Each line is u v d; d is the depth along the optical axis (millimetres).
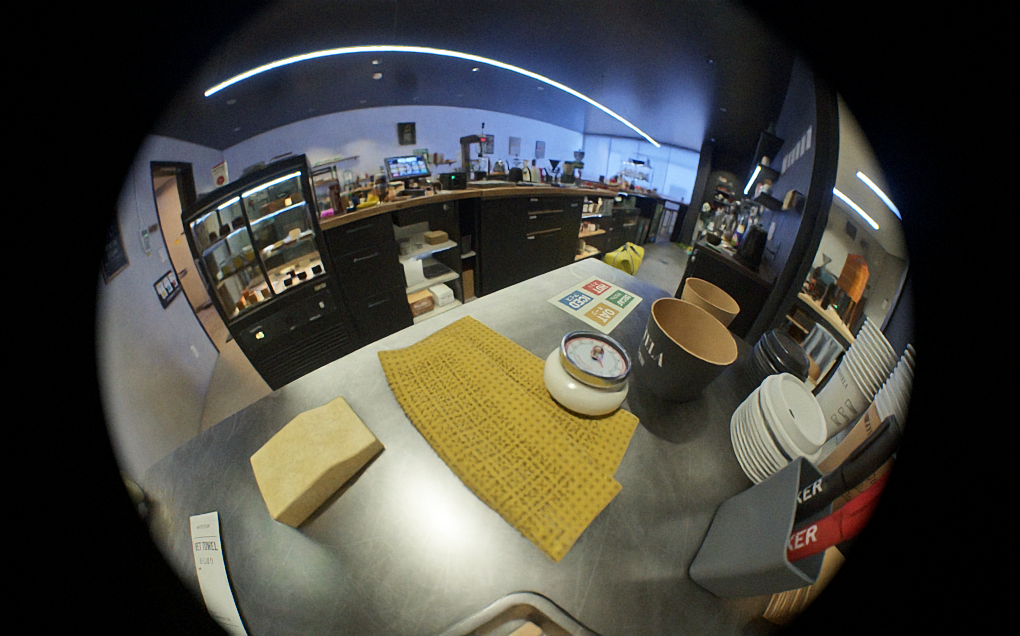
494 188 1355
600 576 75
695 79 852
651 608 51
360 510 99
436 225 1546
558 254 2128
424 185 1263
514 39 998
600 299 289
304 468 91
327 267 932
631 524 97
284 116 1361
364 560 75
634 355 211
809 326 589
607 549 88
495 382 176
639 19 409
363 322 1232
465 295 1738
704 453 126
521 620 57
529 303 275
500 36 950
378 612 51
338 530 85
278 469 85
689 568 64
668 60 767
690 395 154
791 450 68
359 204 906
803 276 455
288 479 83
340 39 512
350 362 192
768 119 675
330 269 948
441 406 154
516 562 86
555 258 2131
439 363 189
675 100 1491
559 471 123
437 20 640
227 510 57
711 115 1400
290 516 72
